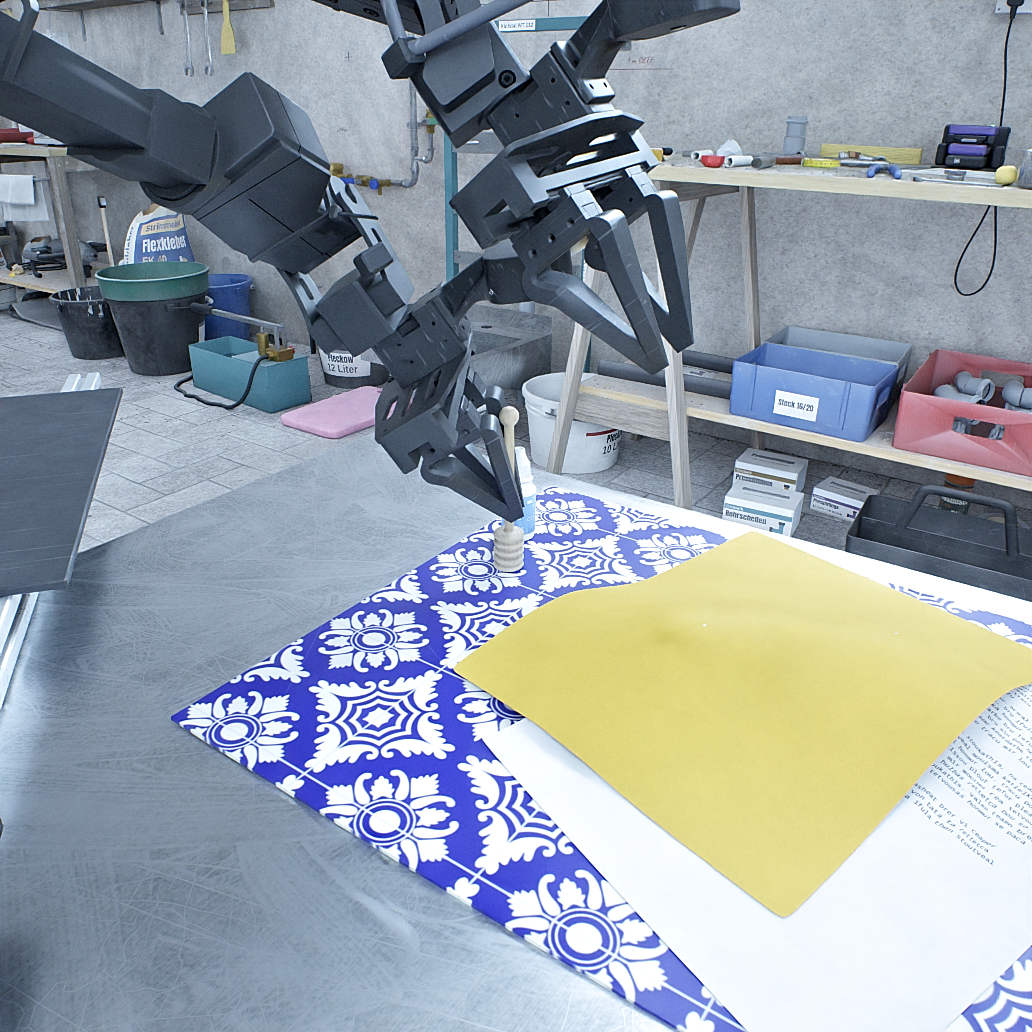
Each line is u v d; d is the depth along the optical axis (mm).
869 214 2105
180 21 3239
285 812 373
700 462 2381
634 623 449
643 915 323
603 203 436
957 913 323
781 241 2253
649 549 593
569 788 383
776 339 2046
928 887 335
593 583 550
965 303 2051
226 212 387
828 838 356
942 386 1747
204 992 294
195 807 375
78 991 293
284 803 378
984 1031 281
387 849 351
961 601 537
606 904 328
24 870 341
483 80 385
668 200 424
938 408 1615
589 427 2222
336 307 451
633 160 436
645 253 2487
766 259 2292
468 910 327
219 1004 290
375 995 295
